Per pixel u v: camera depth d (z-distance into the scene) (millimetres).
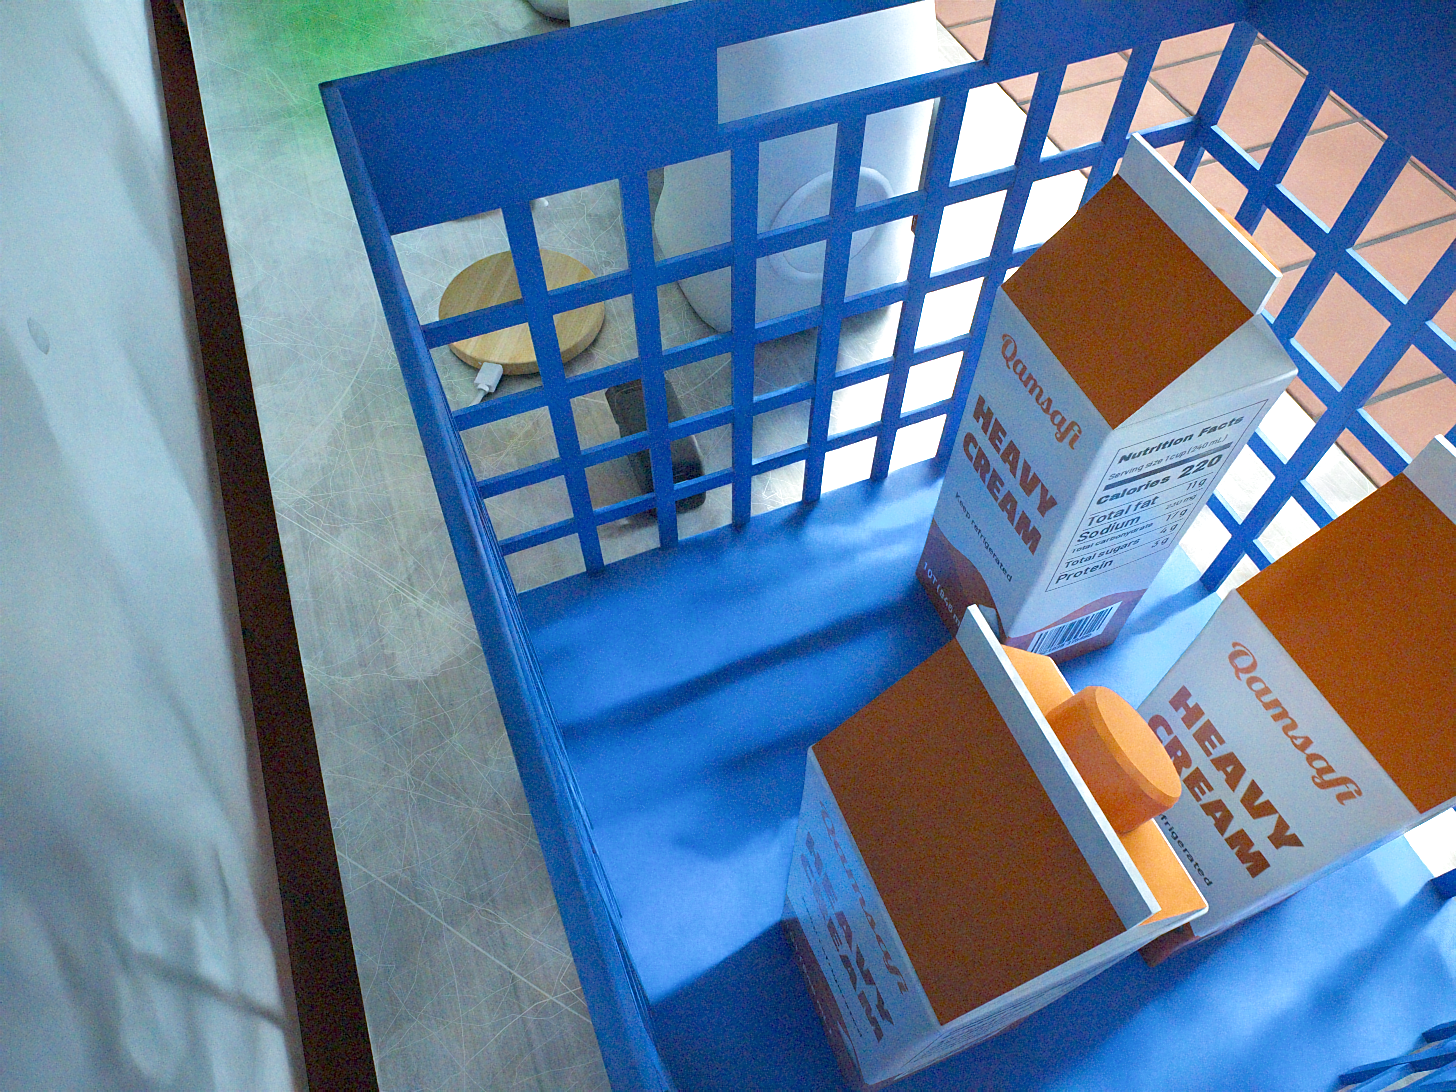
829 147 498
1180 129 407
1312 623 264
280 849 511
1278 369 320
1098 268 320
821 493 533
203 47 782
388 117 280
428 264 642
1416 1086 294
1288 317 396
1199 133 409
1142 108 1058
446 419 246
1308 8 345
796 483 543
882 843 235
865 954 267
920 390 579
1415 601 249
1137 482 345
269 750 543
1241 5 365
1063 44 348
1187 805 334
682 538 525
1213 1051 385
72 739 344
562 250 648
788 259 549
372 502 539
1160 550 405
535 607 496
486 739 464
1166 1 350
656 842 431
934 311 614
